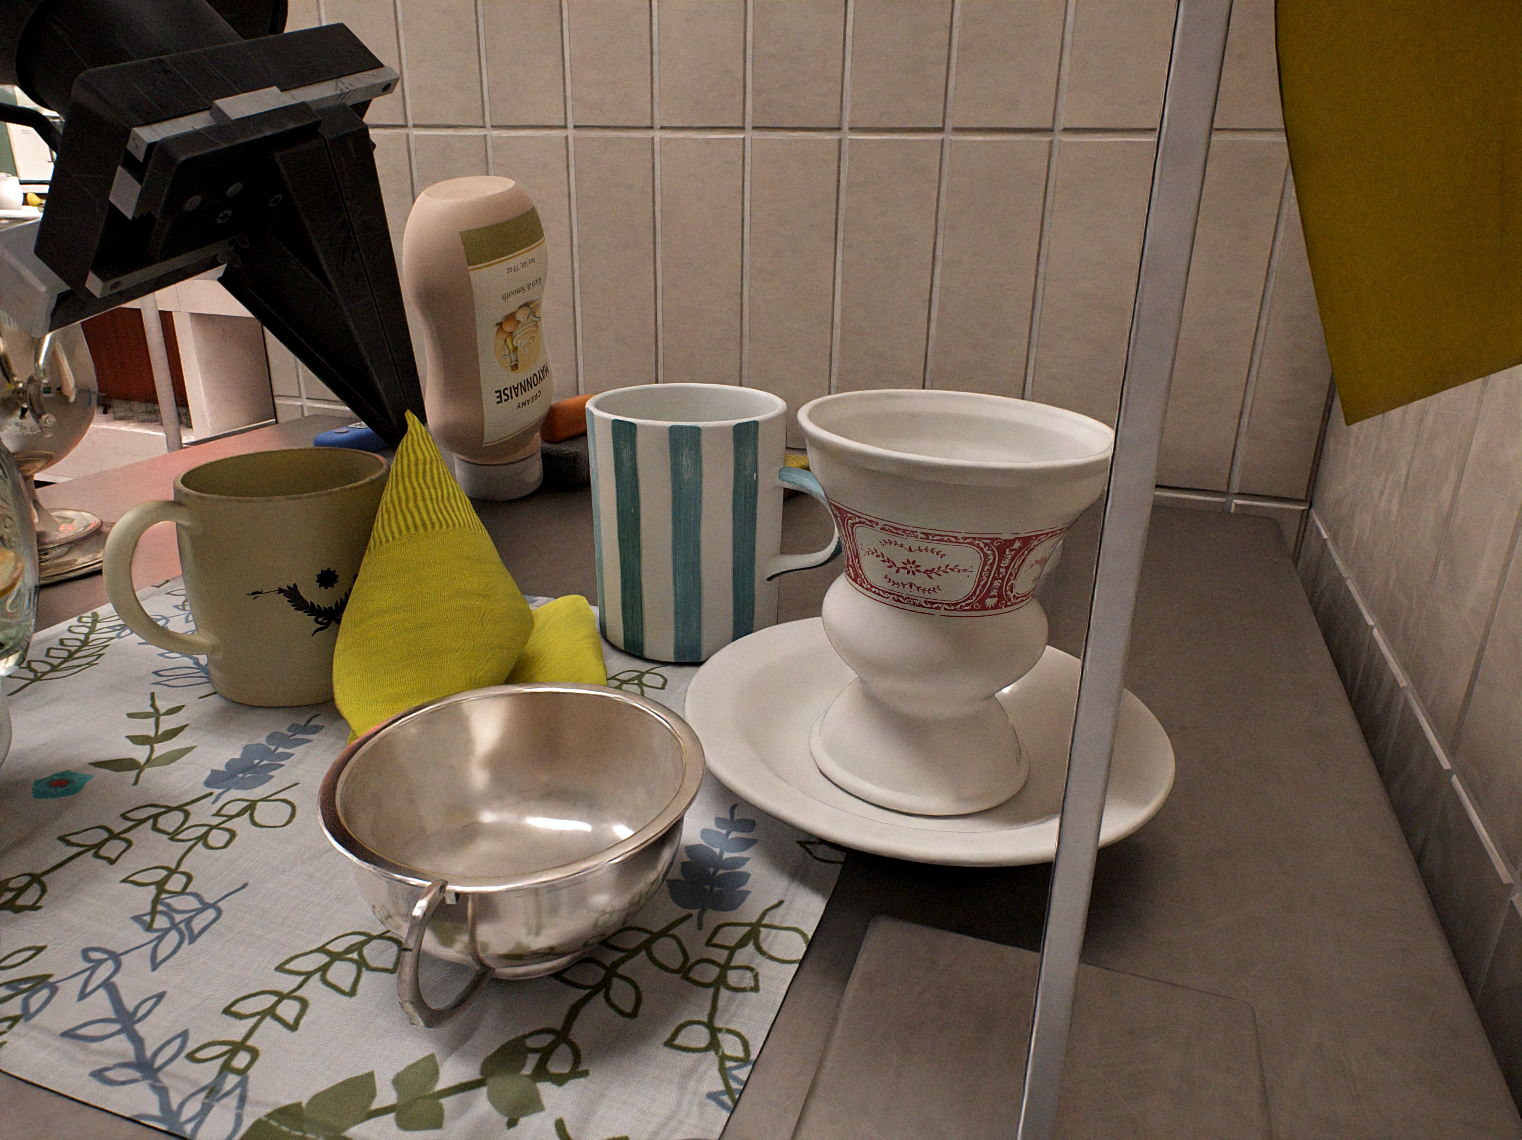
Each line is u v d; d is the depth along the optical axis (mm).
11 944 262
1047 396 670
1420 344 150
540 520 593
